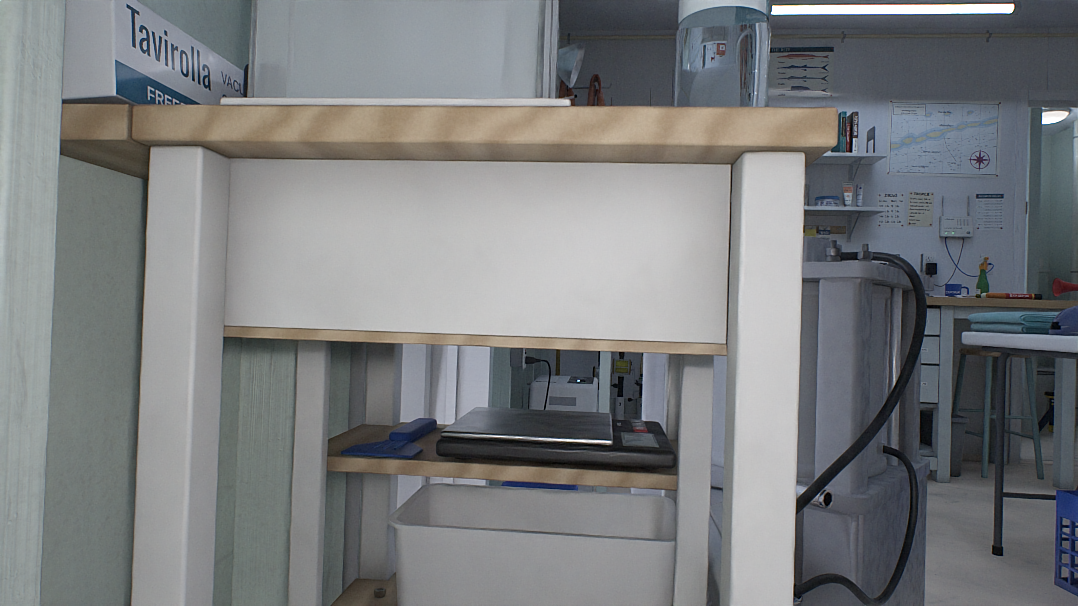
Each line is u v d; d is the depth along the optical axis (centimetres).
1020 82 395.1
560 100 43.1
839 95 404.6
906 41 401.5
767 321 42.4
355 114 43.9
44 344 39.3
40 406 39.1
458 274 48.1
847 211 385.9
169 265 46.2
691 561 65.2
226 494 75.6
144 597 45.9
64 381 52.3
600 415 84.4
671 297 46.7
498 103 43.5
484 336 47.9
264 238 49.5
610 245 47.2
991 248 395.0
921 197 398.9
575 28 417.3
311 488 68.9
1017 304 331.8
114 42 45.6
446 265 48.2
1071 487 329.9
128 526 60.0
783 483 42.1
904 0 367.5
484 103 43.6
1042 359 608.8
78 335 53.6
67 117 45.8
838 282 108.3
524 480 68.5
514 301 47.7
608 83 417.6
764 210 42.5
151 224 46.3
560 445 68.6
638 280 46.9
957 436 349.2
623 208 47.1
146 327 46.2
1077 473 368.4
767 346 42.3
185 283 46.0
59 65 39.7
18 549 38.0
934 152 398.7
